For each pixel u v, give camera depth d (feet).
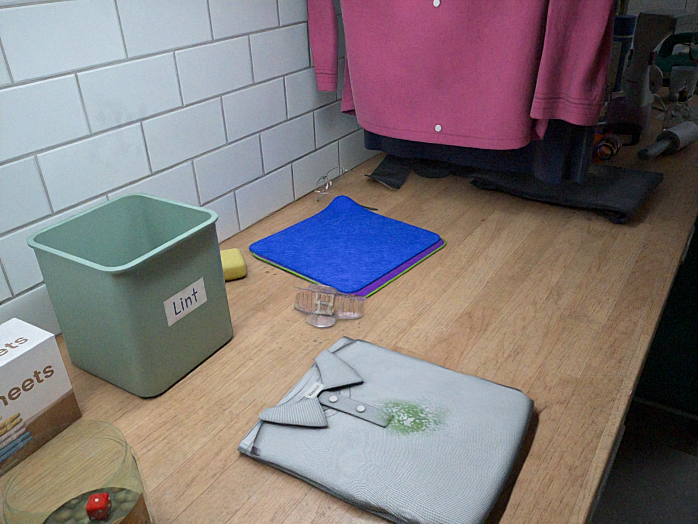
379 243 3.160
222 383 2.243
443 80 3.046
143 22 2.516
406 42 3.017
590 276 2.836
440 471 1.809
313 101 3.634
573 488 1.779
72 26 2.265
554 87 2.766
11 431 1.877
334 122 3.876
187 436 2.011
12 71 2.123
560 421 2.019
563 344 2.386
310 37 3.269
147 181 2.738
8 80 2.119
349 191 3.846
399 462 1.847
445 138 3.169
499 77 2.853
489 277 2.856
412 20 2.943
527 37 2.689
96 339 2.147
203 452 1.947
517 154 3.380
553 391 2.149
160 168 2.782
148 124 2.665
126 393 2.210
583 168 3.191
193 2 2.706
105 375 2.238
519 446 1.883
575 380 2.197
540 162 3.267
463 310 2.619
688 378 5.638
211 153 3.030
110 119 2.499
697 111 5.182
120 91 2.506
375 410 2.048
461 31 2.872
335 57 3.295
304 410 2.045
